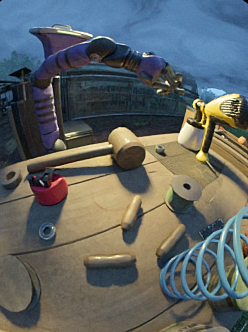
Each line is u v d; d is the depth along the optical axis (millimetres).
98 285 112
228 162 412
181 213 212
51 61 235
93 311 79
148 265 140
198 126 385
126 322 69
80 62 224
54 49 320
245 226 174
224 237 57
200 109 358
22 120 461
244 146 524
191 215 212
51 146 524
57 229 171
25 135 513
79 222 188
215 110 263
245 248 119
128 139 272
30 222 167
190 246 161
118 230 185
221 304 52
